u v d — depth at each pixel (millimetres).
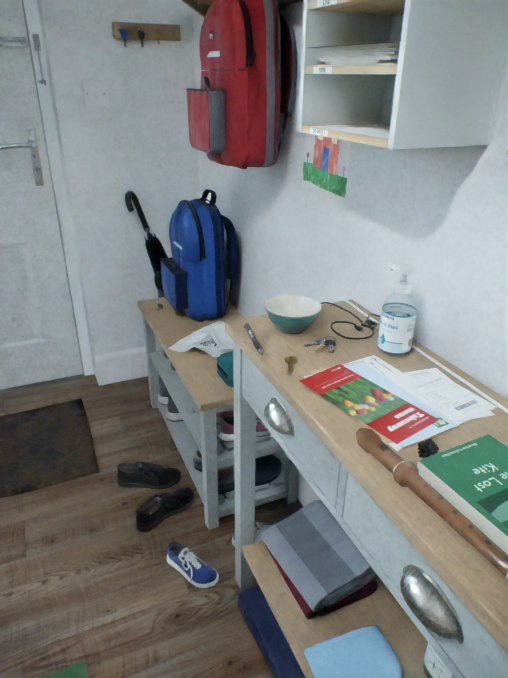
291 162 1404
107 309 2234
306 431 860
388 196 1056
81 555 1527
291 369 915
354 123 1007
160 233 2184
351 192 1173
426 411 801
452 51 716
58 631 1318
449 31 702
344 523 792
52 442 1983
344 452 718
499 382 876
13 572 1472
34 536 1588
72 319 2294
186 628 1328
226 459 1527
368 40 948
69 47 1778
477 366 915
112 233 2104
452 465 660
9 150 1923
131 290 2241
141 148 2010
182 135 2051
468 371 937
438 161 914
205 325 1822
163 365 1990
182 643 1293
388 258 1092
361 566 1171
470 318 910
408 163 985
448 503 599
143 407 2208
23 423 2085
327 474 816
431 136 762
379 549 710
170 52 1909
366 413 793
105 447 1969
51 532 1602
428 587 605
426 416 788
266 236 1638
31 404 2220
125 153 1995
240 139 1286
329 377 887
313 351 980
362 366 923
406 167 992
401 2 781
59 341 2313
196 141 1382
